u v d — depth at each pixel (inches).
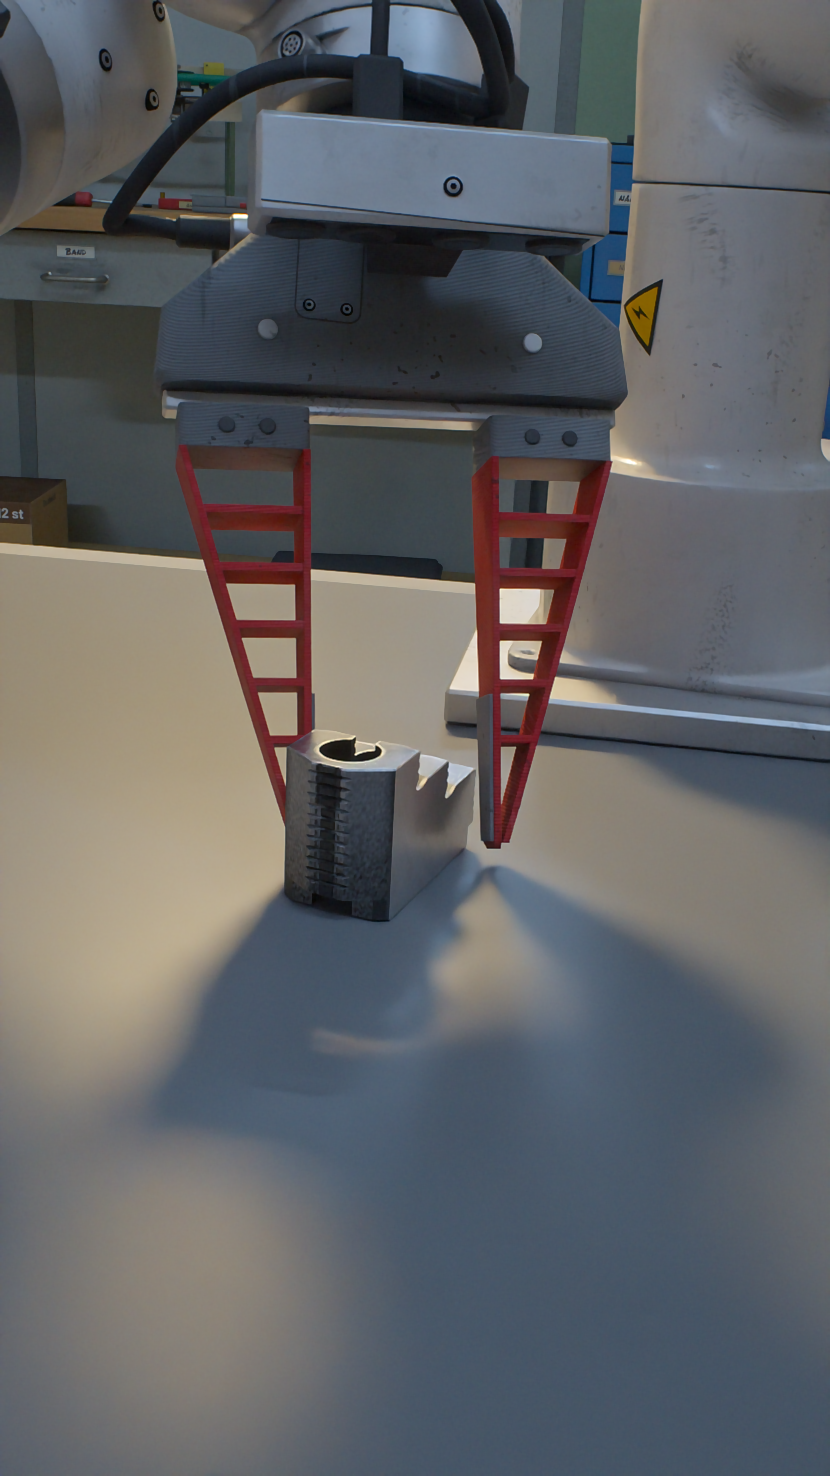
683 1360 9.57
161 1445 8.71
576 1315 9.92
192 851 16.51
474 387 16.23
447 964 14.39
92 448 126.05
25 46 14.80
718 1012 13.77
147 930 14.73
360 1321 9.78
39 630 24.14
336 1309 9.87
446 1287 10.12
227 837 16.91
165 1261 10.23
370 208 14.14
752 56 19.00
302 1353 9.48
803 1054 13.15
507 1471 8.66
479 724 16.67
